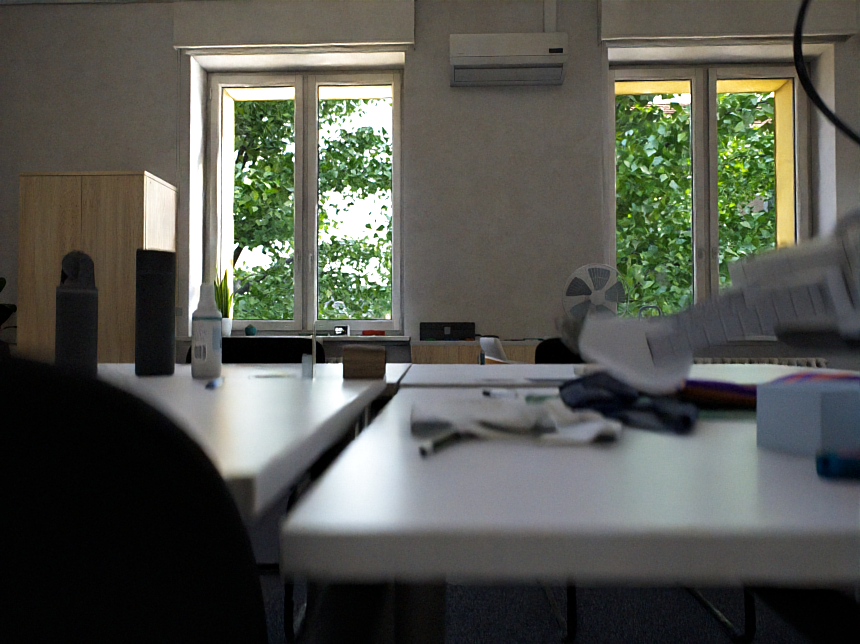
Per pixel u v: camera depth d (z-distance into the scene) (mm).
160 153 3937
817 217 3958
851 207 3762
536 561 283
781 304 316
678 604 1725
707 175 4038
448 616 1651
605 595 1785
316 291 4114
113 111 3956
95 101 3962
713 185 4013
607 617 1645
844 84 3782
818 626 362
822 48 3855
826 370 1524
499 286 3833
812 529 283
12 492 200
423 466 422
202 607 238
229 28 3831
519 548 283
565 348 1952
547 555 283
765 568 280
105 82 3963
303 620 1590
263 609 265
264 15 3825
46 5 3990
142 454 213
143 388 788
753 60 4018
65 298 1176
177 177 3929
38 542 206
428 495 344
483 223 3847
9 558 205
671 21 3727
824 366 3611
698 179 4018
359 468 416
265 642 264
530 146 3847
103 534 212
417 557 284
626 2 3740
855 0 3687
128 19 3967
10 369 199
